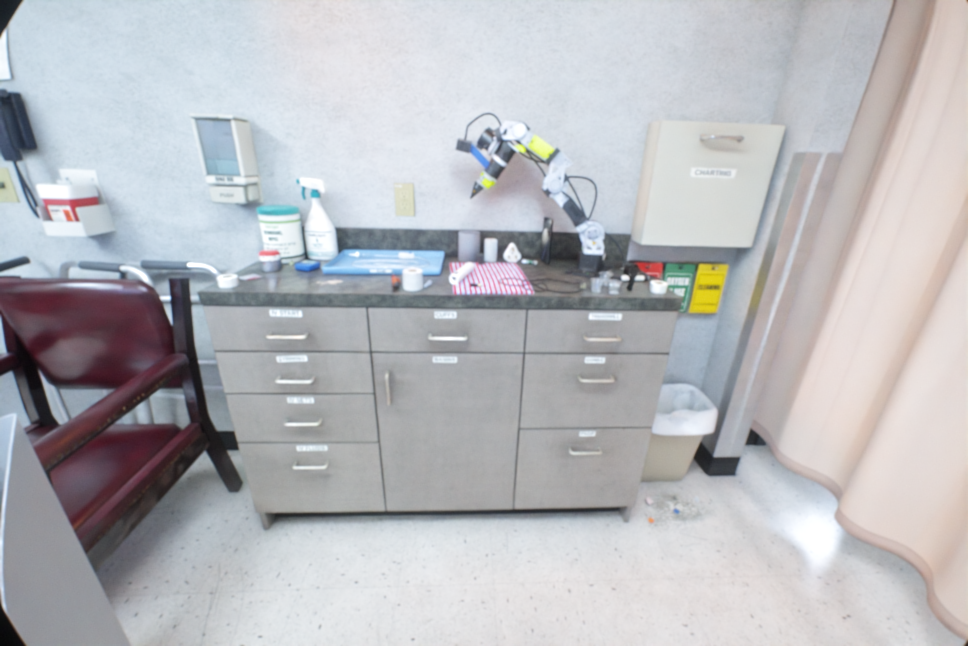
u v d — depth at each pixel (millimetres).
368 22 1239
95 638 572
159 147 1338
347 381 1197
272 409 1219
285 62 1267
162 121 1310
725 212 1414
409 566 1323
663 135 1308
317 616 1170
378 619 1168
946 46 4431
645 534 1468
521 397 1253
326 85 1296
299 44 1251
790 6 1286
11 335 1240
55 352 1244
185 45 1237
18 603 364
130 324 1212
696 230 1433
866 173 2702
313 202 1352
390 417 1253
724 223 1429
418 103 1331
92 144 1324
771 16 1293
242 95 1294
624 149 1420
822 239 1587
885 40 1337
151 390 1120
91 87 1265
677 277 1579
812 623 1203
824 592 1292
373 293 1096
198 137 1242
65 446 882
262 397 1202
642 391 1267
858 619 1218
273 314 1105
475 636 1136
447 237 1485
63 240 1433
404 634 1134
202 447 1365
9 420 565
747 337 1518
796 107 1307
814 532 1502
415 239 1482
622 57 1313
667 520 1528
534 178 1441
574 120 1376
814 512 1588
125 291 1173
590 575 1315
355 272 1257
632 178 1459
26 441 574
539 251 1524
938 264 4328
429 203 1454
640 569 1340
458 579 1288
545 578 1301
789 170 1329
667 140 1314
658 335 1195
